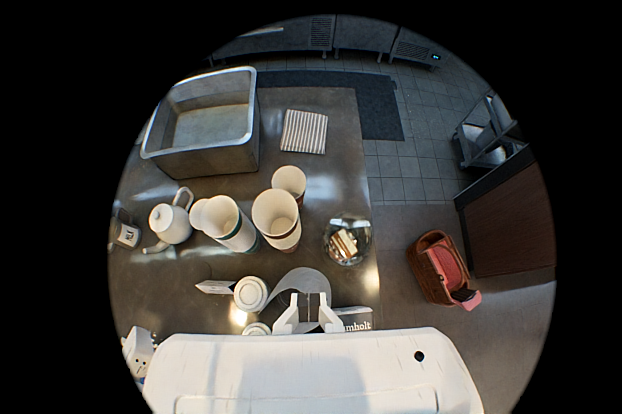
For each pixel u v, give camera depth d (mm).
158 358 103
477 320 1589
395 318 1517
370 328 467
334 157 645
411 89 1891
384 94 1822
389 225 1625
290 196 384
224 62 1696
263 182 606
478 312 1601
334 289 581
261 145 624
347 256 535
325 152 644
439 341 129
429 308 1558
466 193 1569
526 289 1696
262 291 505
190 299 533
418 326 1527
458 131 1689
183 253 549
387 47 1688
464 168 1736
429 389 107
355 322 465
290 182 563
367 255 607
